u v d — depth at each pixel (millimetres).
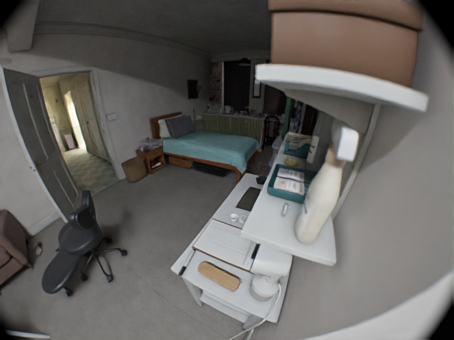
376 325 87
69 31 1059
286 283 527
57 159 1396
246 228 303
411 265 74
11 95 586
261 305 459
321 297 227
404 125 123
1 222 730
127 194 2244
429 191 76
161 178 2685
